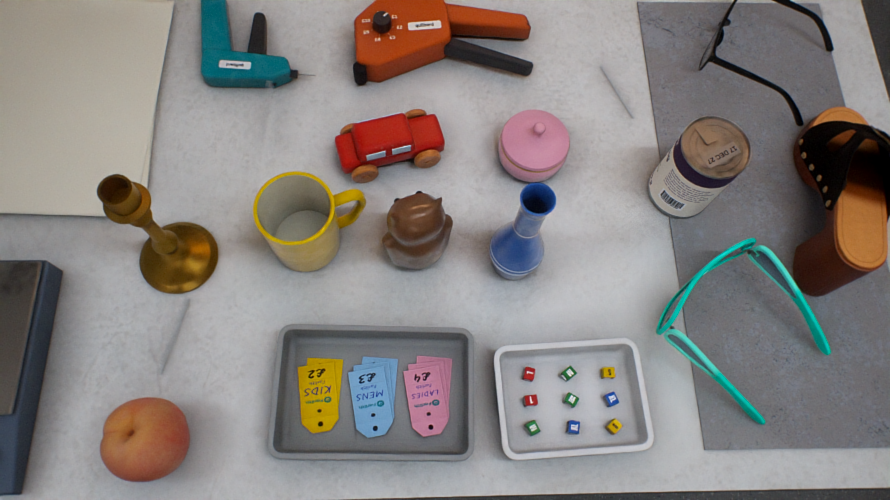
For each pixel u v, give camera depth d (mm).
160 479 681
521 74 854
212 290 751
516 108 853
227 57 827
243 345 732
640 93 870
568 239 794
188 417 703
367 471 693
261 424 704
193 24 872
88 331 729
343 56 867
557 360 739
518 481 697
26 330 682
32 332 687
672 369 746
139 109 817
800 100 875
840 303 781
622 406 726
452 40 845
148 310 740
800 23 918
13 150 790
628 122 854
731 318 768
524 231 664
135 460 616
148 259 747
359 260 772
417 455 674
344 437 700
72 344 723
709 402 733
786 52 901
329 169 810
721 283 782
